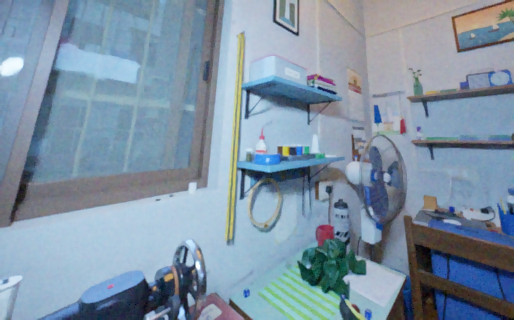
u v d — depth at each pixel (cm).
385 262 162.0
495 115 134.8
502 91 127.1
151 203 55.1
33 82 45.0
